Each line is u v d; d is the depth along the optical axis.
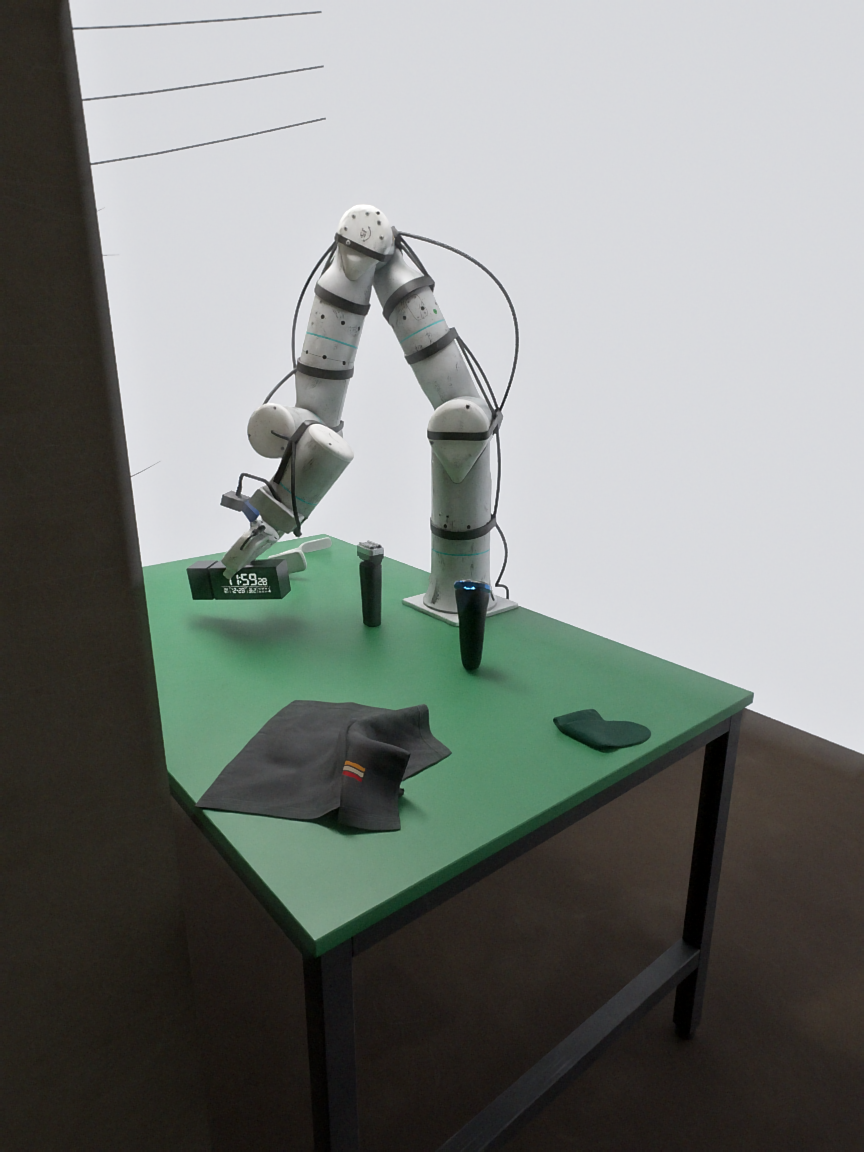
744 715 2.606
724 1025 1.433
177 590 1.681
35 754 0.633
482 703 1.161
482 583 1.224
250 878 0.808
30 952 0.672
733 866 1.861
